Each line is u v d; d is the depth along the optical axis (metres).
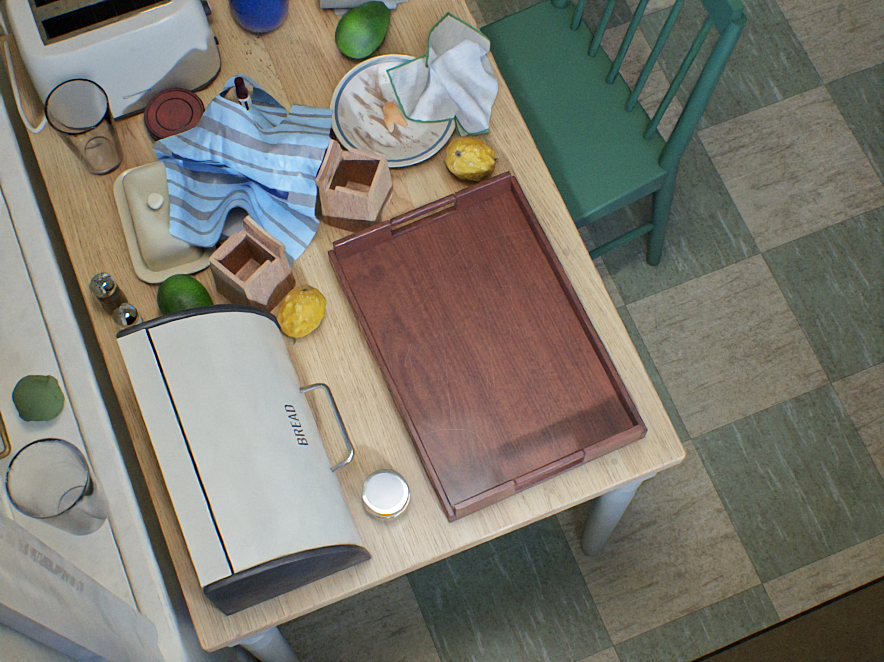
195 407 1.704
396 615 2.505
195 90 2.041
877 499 2.571
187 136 1.919
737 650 2.465
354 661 2.476
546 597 2.513
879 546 2.539
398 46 2.077
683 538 2.549
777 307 2.712
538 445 1.843
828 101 2.876
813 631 2.475
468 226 1.961
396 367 1.885
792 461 2.599
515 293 1.923
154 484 1.838
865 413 2.632
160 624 1.535
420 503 1.824
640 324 2.703
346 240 1.900
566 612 2.503
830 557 2.533
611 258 2.754
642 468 1.837
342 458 1.847
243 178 1.975
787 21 2.948
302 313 1.856
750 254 2.753
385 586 2.524
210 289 1.938
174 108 1.989
